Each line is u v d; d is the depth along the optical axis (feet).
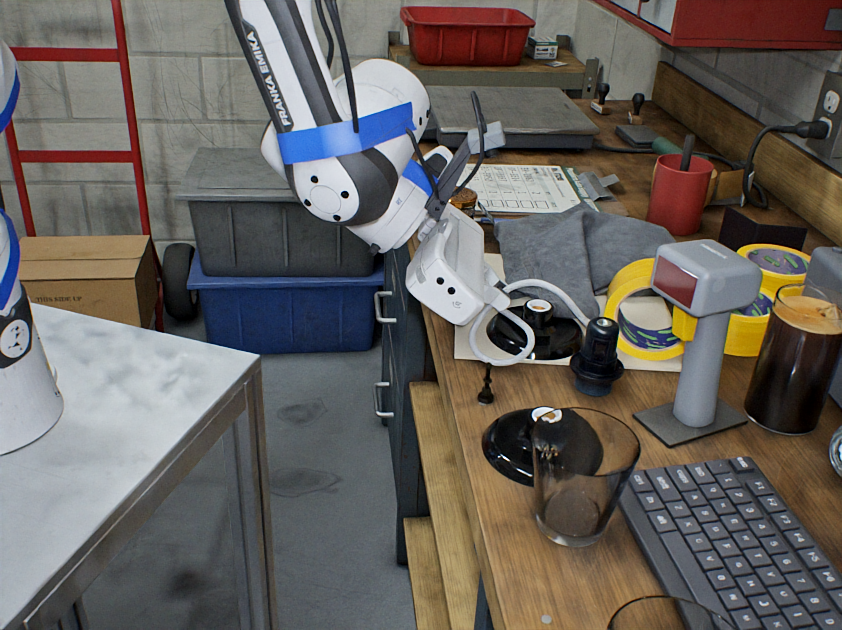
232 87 8.274
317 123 2.242
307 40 2.147
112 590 5.675
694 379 2.566
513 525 2.255
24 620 2.151
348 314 8.189
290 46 2.133
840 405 2.752
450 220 2.937
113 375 3.056
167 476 2.726
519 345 2.980
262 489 3.504
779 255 3.569
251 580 3.694
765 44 3.984
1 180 8.508
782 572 2.052
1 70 2.370
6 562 2.258
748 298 2.363
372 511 6.451
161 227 8.949
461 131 4.879
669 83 5.889
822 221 4.108
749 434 2.653
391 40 8.164
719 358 2.537
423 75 7.308
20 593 2.168
